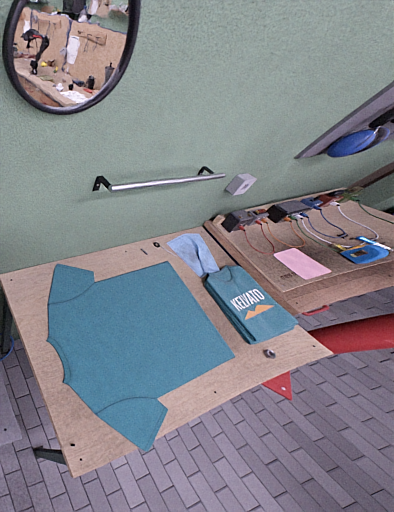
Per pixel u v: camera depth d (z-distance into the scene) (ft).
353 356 5.563
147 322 3.115
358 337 3.873
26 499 3.979
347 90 2.624
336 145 3.238
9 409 2.428
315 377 5.227
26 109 1.865
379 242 3.884
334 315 6.229
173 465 4.236
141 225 3.647
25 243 3.197
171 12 1.523
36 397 5.097
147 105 2.065
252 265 3.565
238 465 4.235
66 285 3.435
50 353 2.907
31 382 5.283
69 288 3.408
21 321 3.141
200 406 2.493
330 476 4.247
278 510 3.929
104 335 3.019
